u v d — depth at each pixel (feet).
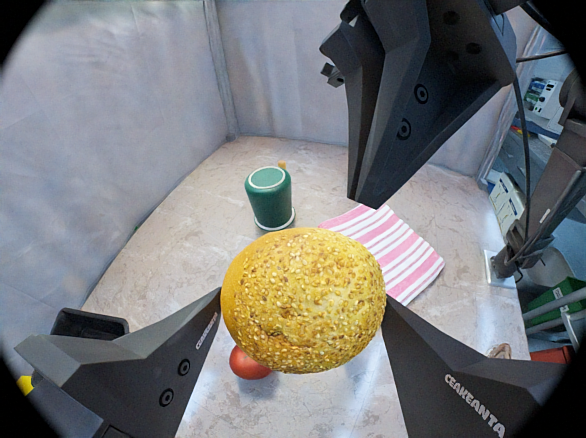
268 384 0.780
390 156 0.217
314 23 1.369
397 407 0.596
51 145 0.717
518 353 0.558
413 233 1.245
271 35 1.600
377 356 0.820
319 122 2.154
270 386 0.771
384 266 1.146
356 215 1.432
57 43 0.538
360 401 0.663
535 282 1.839
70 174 0.898
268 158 2.162
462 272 1.039
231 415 0.650
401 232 1.296
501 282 0.863
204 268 1.299
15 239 0.583
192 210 1.711
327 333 0.211
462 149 1.601
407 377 0.176
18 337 0.544
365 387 0.712
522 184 2.264
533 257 0.607
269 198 1.217
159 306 1.097
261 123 2.462
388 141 0.194
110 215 1.319
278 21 1.452
